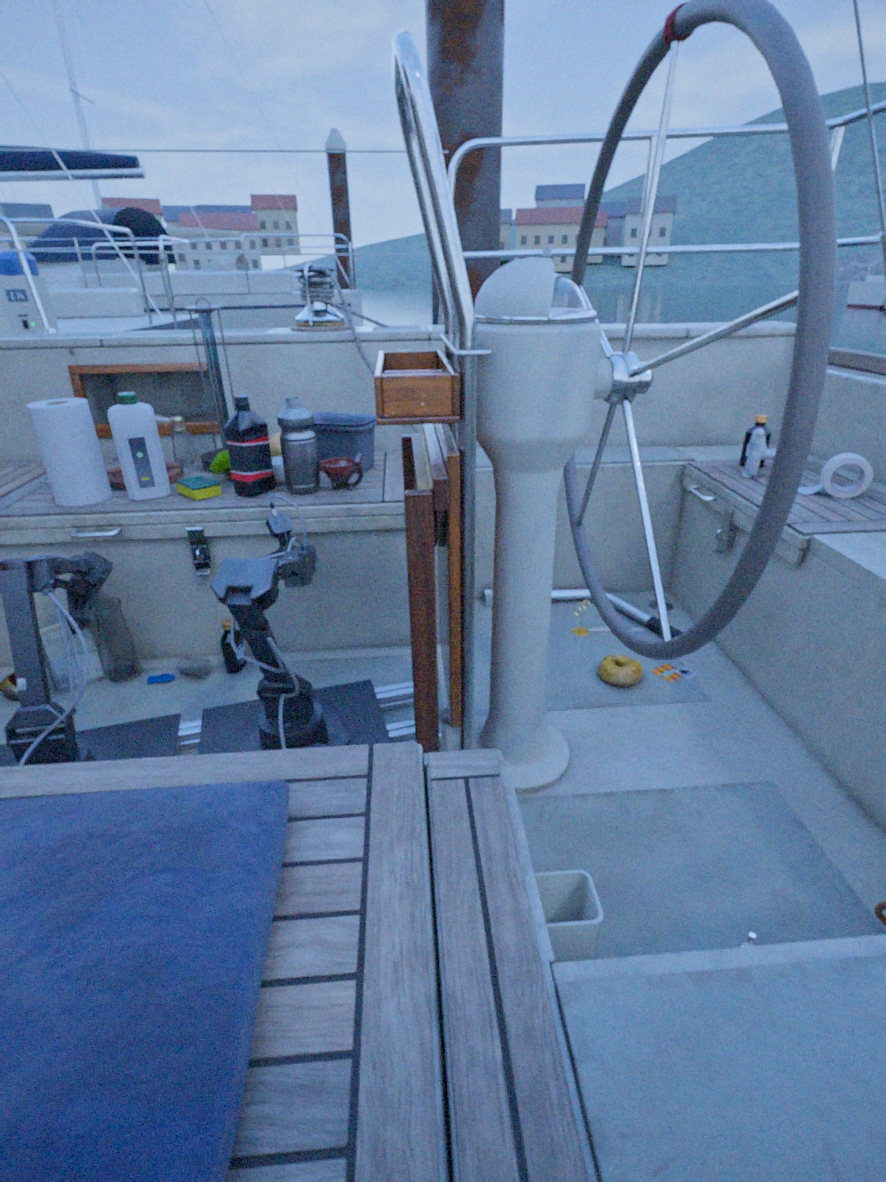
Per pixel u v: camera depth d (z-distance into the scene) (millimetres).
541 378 870
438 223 741
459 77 2526
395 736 1294
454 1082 408
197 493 1495
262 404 1870
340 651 1666
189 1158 344
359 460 1522
